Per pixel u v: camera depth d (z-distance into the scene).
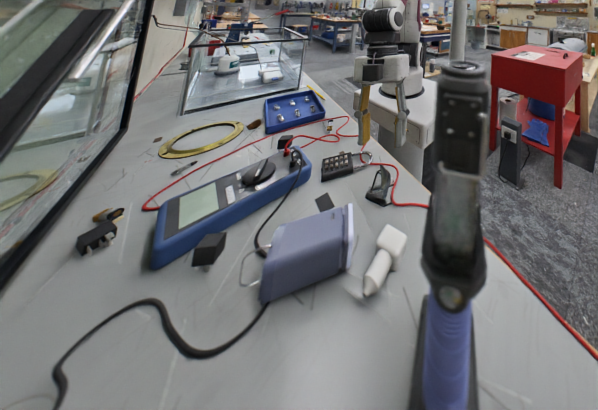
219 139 0.438
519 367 0.172
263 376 0.162
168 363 0.166
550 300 0.660
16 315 0.187
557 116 1.131
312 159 0.393
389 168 0.379
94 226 0.262
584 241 0.838
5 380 0.156
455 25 0.676
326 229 0.237
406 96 0.651
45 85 0.164
